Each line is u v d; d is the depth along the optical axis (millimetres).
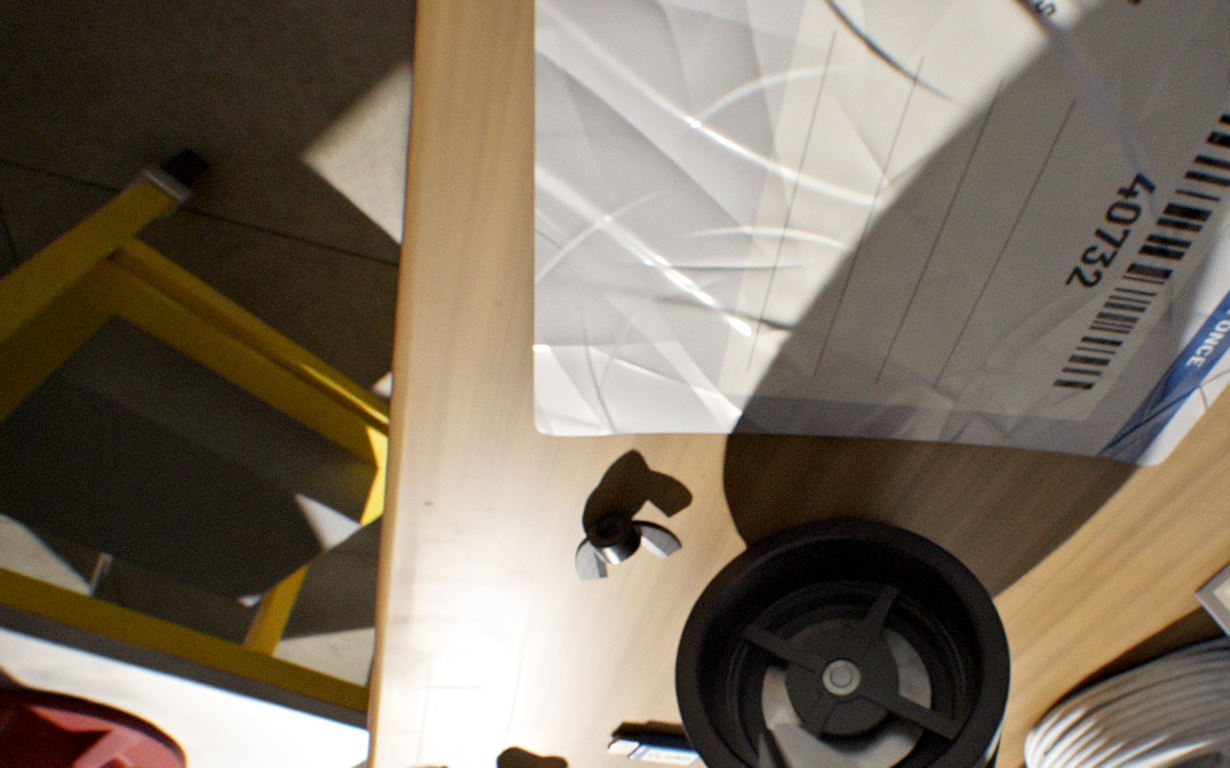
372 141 749
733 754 189
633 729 330
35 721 440
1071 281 181
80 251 558
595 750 337
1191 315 202
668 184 143
